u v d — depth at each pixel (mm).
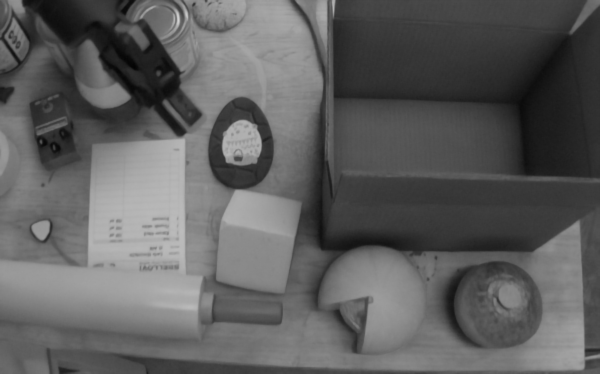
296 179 1025
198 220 999
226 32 1100
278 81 1075
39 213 993
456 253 997
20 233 982
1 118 1040
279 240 902
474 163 1038
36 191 1004
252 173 1017
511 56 923
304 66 1085
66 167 1018
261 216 929
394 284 870
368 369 941
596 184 667
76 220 992
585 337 1755
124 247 978
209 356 938
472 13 828
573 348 956
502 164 1039
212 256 983
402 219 829
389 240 931
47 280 875
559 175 895
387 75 992
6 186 991
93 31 550
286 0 1124
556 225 853
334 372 1787
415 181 669
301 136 1047
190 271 975
